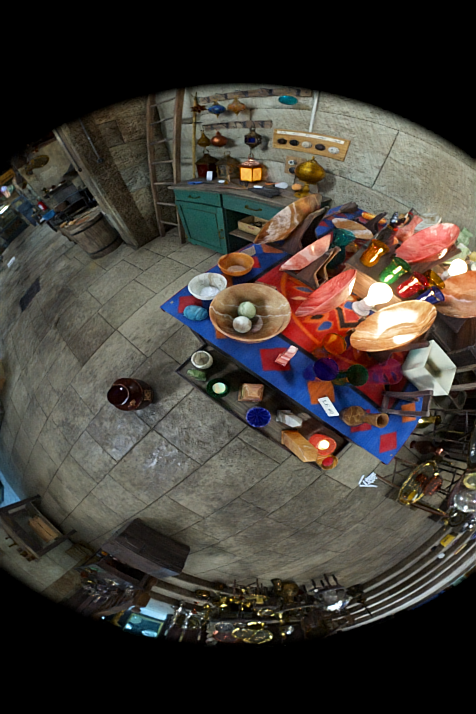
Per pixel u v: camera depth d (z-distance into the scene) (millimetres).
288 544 972
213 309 400
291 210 314
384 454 390
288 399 717
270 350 458
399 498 697
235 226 1142
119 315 1443
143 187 904
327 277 480
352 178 444
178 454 1201
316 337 463
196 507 1098
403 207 440
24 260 1988
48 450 1178
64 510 998
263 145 395
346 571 734
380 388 430
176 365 1337
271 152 451
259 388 365
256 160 568
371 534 921
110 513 1047
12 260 2168
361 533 942
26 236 2601
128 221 1207
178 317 482
